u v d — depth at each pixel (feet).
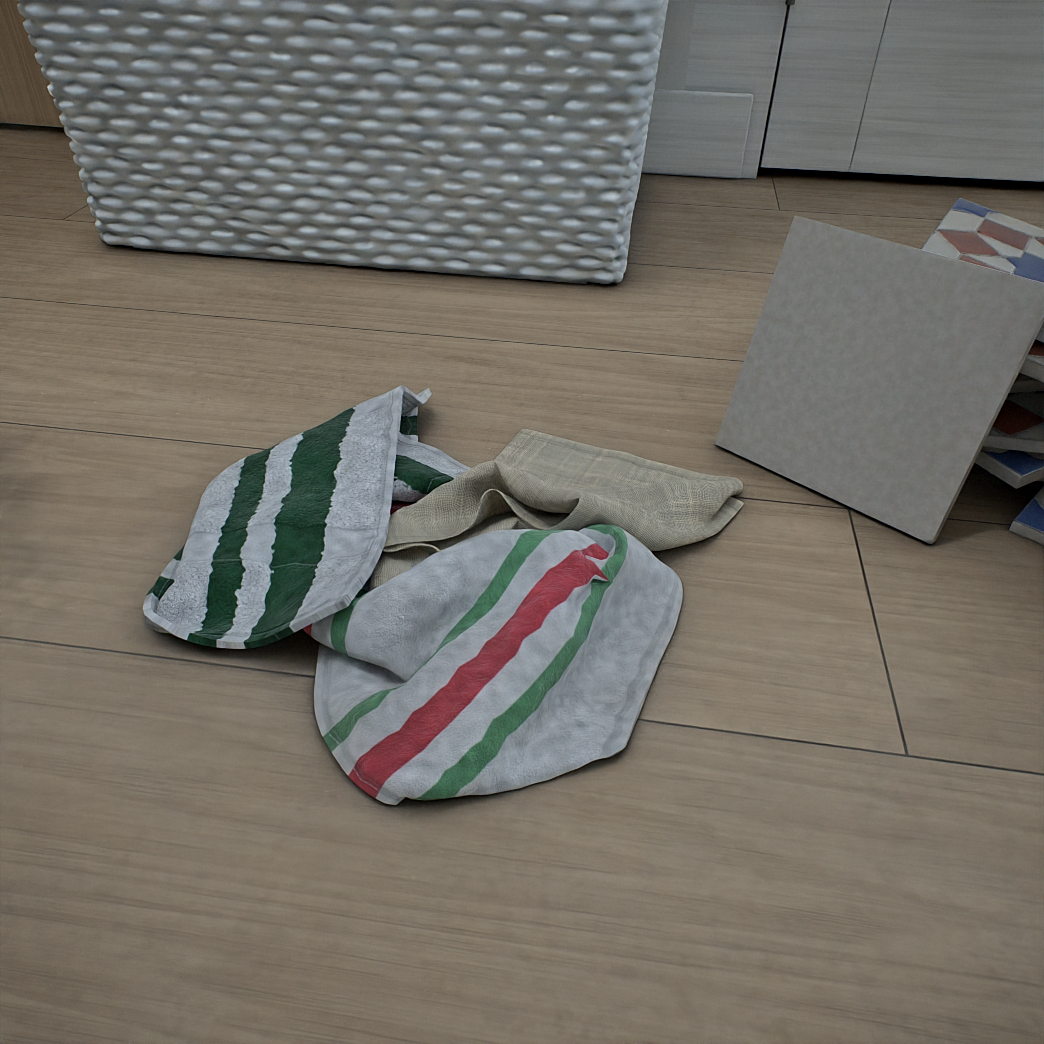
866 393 1.733
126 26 2.406
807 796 1.256
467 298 2.599
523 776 1.251
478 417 2.065
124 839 1.187
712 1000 1.034
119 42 2.439
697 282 2.719
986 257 1.779
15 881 1.139
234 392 2.139
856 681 1.430
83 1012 1.015
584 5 2.183
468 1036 0.999
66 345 2.317
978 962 1.076
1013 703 1.400
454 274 2.740
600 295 2.631
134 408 2.071
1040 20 3.122
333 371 2.231
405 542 1.561
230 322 2.444
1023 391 1.819
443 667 1.311
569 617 1.375
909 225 3.147
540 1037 1.000
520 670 1.296
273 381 2.185
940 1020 1.023
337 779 1.266
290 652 1.461
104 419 2.030
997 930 1.108
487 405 2.110
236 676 1.418
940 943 1.093
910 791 1.266
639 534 1.599
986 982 1.058
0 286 2.604
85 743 1.311
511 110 2.397
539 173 2.482
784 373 1.837
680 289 2.675
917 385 1.667
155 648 1.464
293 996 1.031
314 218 2.669
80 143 2.646
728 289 2.679
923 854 1.188
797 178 3.571
